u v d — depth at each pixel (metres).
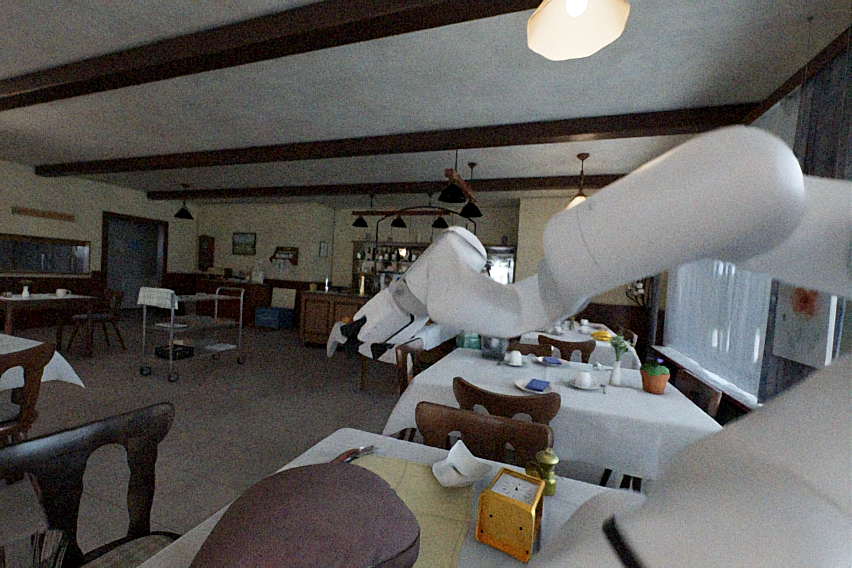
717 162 0.211
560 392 1.554
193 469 2.016
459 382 1.437
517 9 1.584
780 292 1.767
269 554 0.458
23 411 1.575
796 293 1.652
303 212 7.043
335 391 3.466
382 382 3.843
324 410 2.979
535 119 2.921
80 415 2.614
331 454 0.913
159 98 2.947
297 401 3.145
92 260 6.236
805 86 1.774
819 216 0.252
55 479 0.838
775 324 1.789
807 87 1.740
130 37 2.158
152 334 5.621
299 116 3.133
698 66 2.112
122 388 3.207
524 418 1.436
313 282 6.998
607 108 2.672
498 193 5.466
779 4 1.631
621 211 0.252
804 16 1.691
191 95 2.860
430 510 0.716
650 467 1.279
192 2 1.837
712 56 2.016
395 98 2.712
